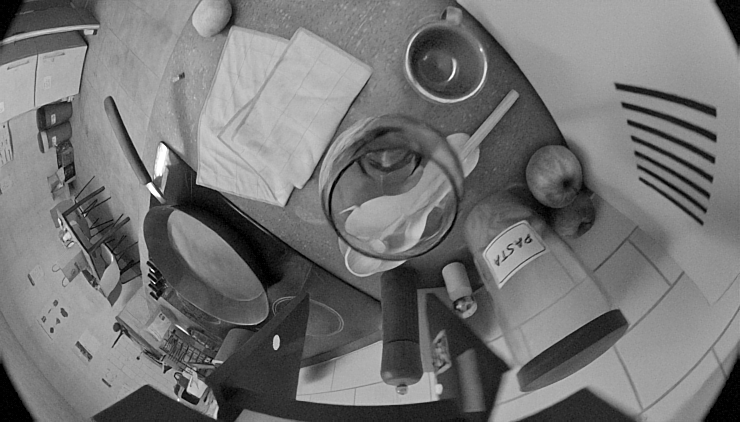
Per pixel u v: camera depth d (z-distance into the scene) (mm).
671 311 62
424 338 262
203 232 306
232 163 256
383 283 306
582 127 146
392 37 183
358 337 425
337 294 354
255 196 278
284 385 60
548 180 186
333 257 321
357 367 429
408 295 274
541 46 114
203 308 361
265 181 263
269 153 229
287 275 340
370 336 431
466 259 310
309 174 244
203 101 218
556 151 182
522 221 192
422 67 192
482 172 245
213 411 896
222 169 260
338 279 337
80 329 812
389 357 202
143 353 1285
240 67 198
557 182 180
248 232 303
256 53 191
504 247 186
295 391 69
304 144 228
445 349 71
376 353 423
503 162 237
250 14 169
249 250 301
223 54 189
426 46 179
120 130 165
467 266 317
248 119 216
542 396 142
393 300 268
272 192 266
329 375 474
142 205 308
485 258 206
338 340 439
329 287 346
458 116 218
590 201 196
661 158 61
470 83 170
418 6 164
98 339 979
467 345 55
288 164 235
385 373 188
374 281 341
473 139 212
